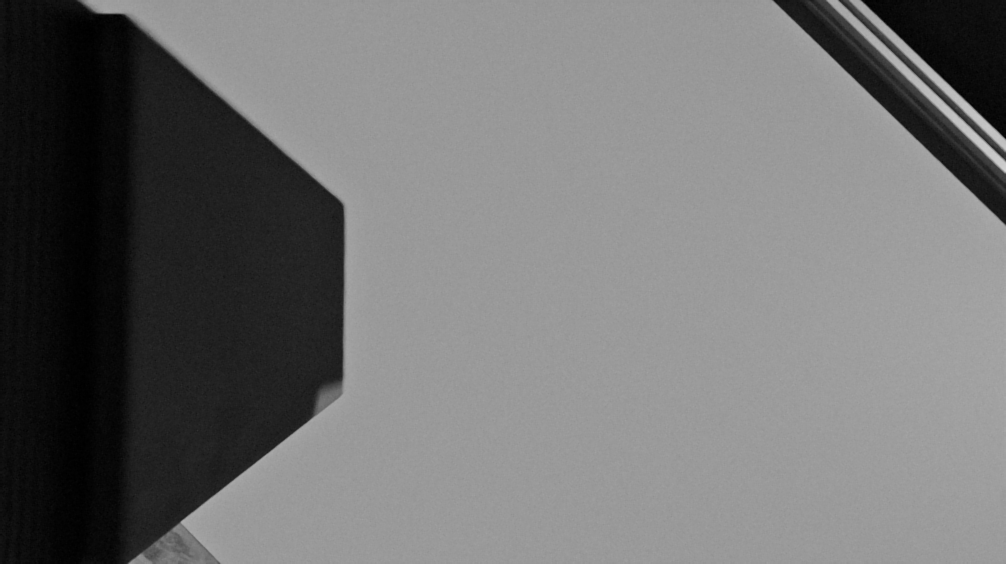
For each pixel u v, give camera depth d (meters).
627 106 0.684
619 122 0.683
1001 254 0.680
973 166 0.679
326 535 0.664
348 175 0.680
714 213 0.680
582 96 0.684
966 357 0.675
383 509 0.666
